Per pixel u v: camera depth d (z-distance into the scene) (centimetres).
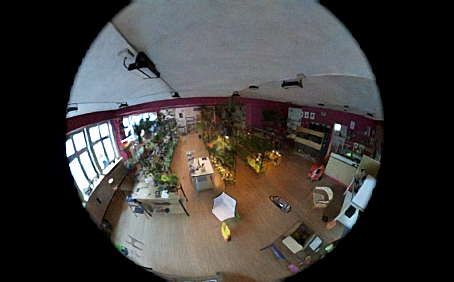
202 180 270.5
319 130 419.3
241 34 30.9
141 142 167.7
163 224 119.7
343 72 22.6
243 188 266.4
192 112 899.4
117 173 175.4
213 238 111.4
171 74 78.4
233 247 89.0
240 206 200.3
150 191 136.2
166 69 63.8
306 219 104.4
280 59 50.4
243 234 119.6
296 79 83.9
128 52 19.2
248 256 62.9
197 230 127.6
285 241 45.1
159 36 22.5
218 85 153.8
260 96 297.5
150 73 42.9
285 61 51.3
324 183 186.4
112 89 51.0
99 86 26.4
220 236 117.2
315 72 49.7
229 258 62.3
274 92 196.9
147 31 15.3
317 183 203.4
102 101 61.7
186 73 84.1
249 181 296.1
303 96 182.3
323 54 22.5
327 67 32.3
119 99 101.2
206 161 292.0
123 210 93.4
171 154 419.3
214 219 162.4
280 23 17.1
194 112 906.4
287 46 32.5
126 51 17.7
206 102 315.4
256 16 16.8
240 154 431.8
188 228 128.7
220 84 146.9
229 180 255.3
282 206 159.1
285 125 512.6
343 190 100.6
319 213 90.9
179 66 64.4
